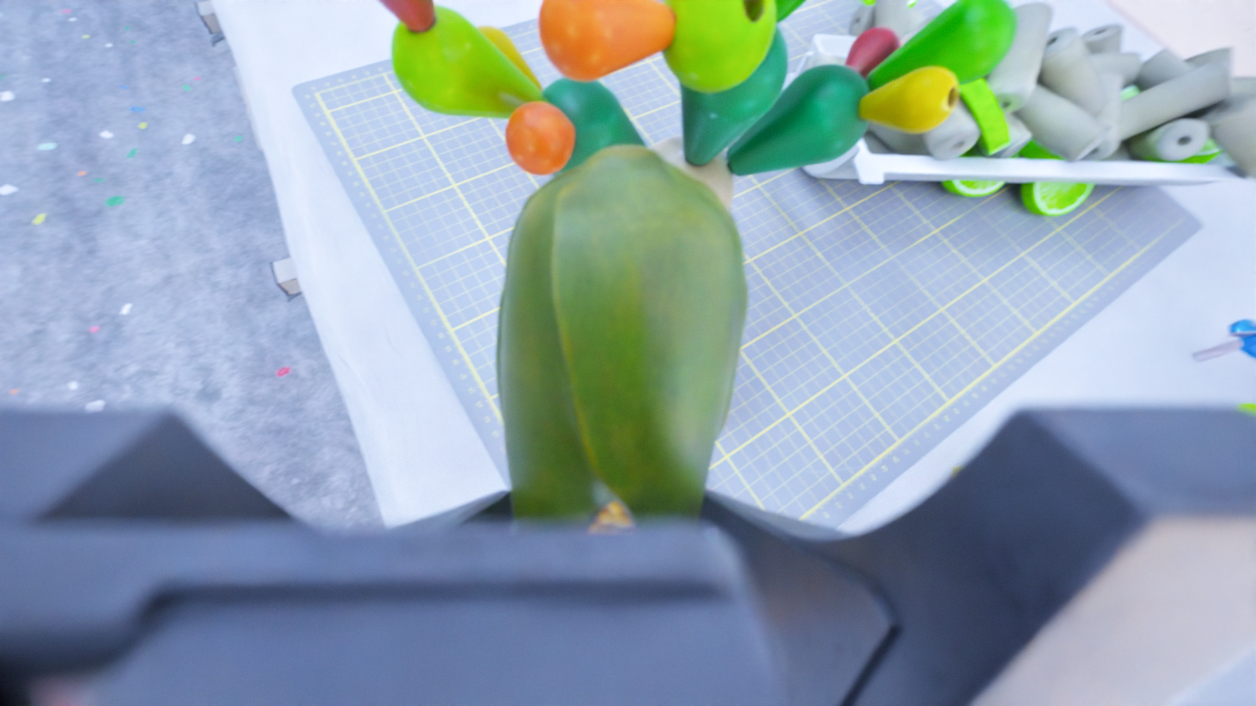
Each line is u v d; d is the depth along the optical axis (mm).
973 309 345
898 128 207
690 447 105
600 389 94
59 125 1223
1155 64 345
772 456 284
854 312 331
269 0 387
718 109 197
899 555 51
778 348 313
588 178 99
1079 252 380
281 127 339
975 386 320
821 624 67
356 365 278
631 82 395
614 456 98
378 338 286
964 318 341
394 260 305
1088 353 345
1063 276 368
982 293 352
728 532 109
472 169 341
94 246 1107
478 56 169
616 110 205
